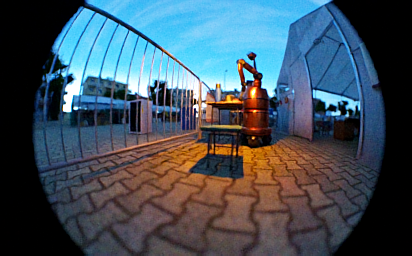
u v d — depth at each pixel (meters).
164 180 0.580
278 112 3.743
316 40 0.857
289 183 0.490
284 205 0.332
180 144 1.581
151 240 0.187
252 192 0.474
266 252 0.146
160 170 0.705
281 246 0.148
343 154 0.662
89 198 0.237
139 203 0.345
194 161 0.934
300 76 1.846
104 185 0.379
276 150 1.217
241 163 0.882
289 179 0.533
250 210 0.351
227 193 0.486
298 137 2.189
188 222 0.295
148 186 0.490
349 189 0.200
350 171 0.329
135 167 0.691
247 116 1.499
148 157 0.940
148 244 0.170
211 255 0.165
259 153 1.138
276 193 0.431
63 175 0.238
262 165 0.807
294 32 1.469
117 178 0.487
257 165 0.816
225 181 0.607
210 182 0.593
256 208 0.355
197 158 1.009
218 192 0.494
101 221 0.169
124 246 0.127
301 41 1.344
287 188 0.449
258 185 0.534
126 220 0.233
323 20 0.441
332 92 2.847
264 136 1.571
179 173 0.689
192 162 0.903
